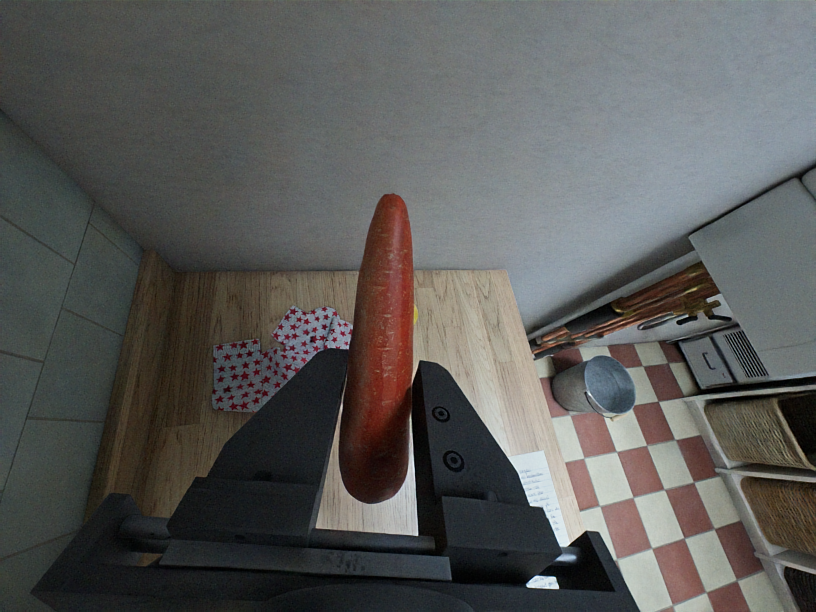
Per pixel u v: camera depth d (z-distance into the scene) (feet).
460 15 0.709
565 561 0.297
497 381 1.644
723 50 0.863
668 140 1.151
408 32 0.727
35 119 0.797
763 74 0.949
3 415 0.719
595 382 4.935
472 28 0.736
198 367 1.352
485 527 0.272
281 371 1.377
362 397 0.438
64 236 0.911
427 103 0.896
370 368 0.425
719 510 4.813
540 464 1.513
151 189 1.053
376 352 0.423
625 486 4.630
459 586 0.247
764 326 1.562
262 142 0.944
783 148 1.276
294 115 0.878
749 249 1.604
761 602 4.386
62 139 0.854
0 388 0.716
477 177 1.203
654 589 4.140
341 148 1.000
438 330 1.688
